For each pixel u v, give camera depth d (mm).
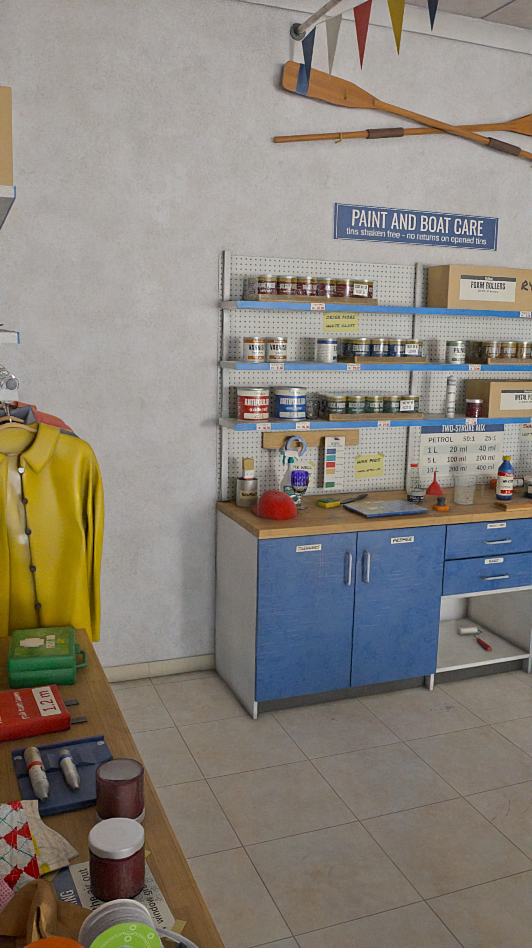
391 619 3797
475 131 4158
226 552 3907
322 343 3881
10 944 1107
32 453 2249
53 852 1279
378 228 4090
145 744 3402
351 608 3706
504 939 2320
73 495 2300
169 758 3296
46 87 3417
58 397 3667
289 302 3711
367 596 3726
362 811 2956
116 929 1020
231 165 3767
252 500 3908
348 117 3934
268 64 3745
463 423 4150
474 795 3069
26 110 3404
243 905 2450
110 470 3814
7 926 1103
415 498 4062
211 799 3013
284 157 3853
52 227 3528
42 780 1460
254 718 3644
